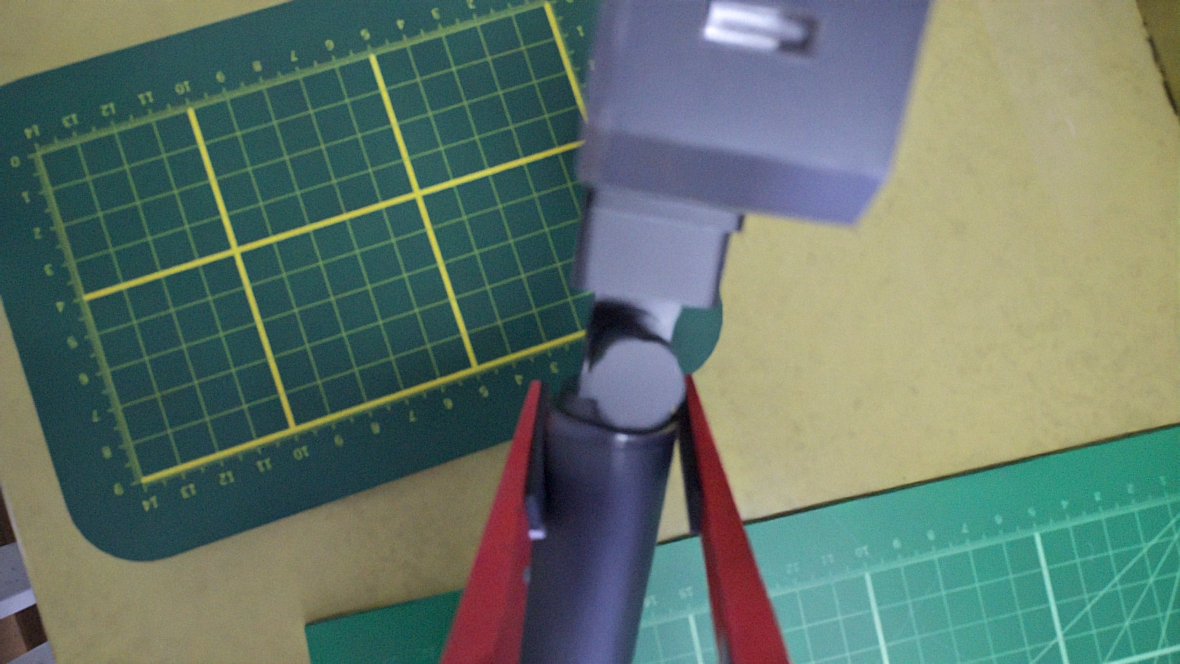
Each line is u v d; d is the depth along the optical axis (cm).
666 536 17.3
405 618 16.6
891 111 5.1
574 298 17.2
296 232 16.8
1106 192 18.4
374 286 16.9
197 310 16.6
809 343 17.7
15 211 16.4
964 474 17.7
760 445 17.5
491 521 10.1
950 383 17.9
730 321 17.6
